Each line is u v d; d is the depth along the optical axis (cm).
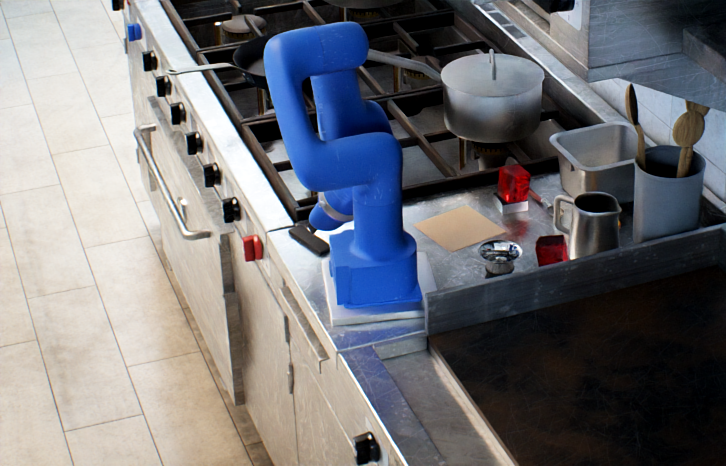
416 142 296.7
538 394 223.7
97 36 571.8
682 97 242.2
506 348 234.6
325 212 253.3
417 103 315.2
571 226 257.0
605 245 254.7
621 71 222.7
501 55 306.3
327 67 241.2
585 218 253.0
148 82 385.0
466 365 230.5
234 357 325.8
